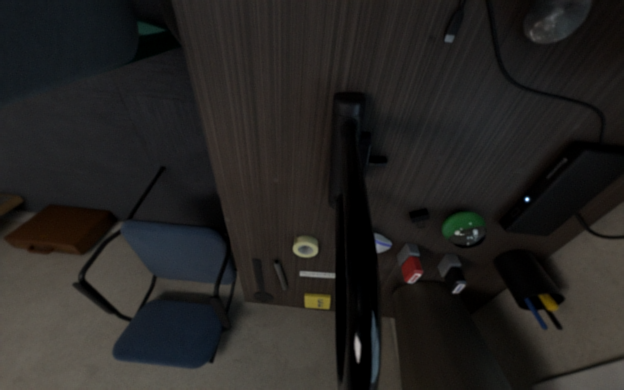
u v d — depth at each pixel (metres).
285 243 0.538
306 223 0.487
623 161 0.313
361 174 0.203
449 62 0.277
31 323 1.174
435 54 0.273
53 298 1.271
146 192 1.189
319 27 0.264
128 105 1.092
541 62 0.271
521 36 0.256
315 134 0.351
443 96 0.303
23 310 1.215
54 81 0.290
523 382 0.528
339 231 0.314
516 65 0.274
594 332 0.412
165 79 1.001
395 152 0.362
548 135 0.327
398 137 0.345
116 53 0.374
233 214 0.485
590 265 0.429
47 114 1.154
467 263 0.538
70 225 1.483
